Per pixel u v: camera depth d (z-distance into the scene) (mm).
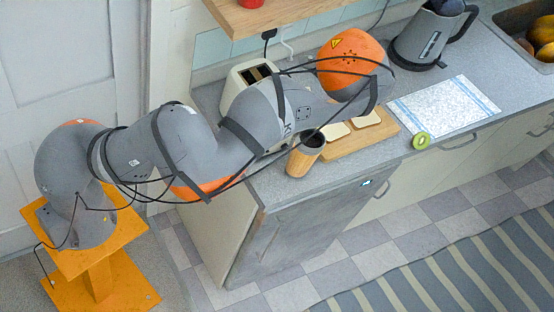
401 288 2236
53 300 2278
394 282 2248
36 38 1380
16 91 1523
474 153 1956
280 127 941
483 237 2336
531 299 2186
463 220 2398
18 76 1474
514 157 2263
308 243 2022
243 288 2278
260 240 1730
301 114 939
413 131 1565
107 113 1763
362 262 2315
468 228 2376
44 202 1655
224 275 2103
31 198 2054
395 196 2059
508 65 1688
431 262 2287
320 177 1500
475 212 2417
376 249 2344
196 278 2313
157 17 1371
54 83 1555
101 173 1115
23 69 1458
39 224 1596
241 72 1475
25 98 1563
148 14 1393
